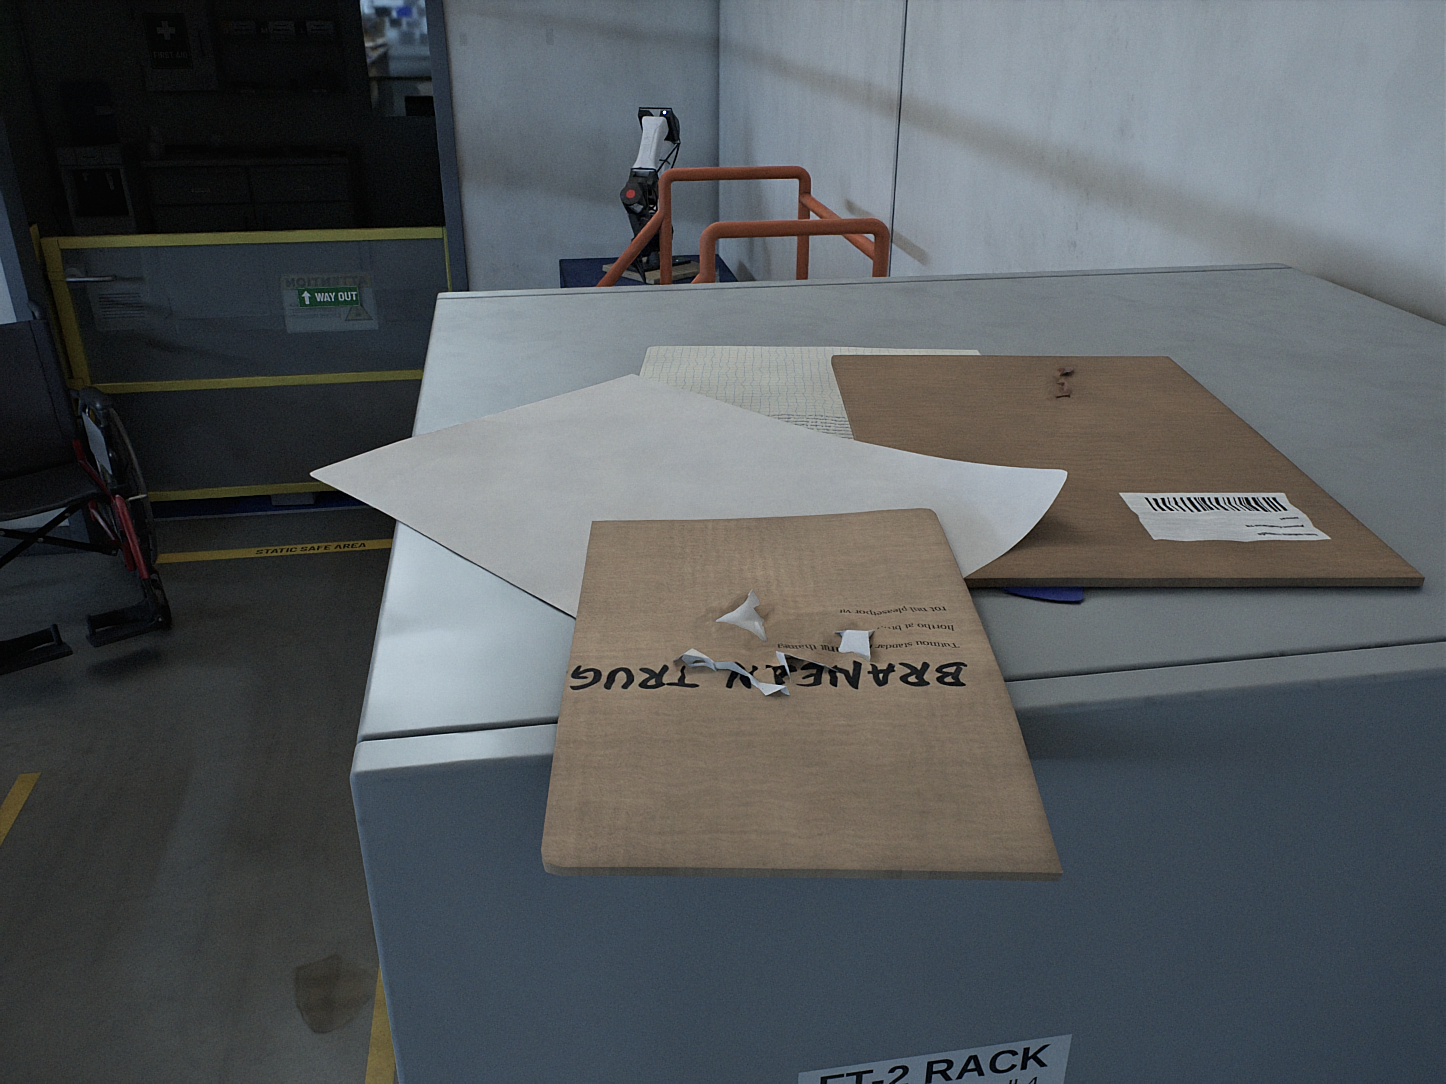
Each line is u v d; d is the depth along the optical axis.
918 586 0.460
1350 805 0.444
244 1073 2.181
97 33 6.158
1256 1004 0.484
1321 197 0.995
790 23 2.790
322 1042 2.245
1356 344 0.787
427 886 0.387
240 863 2.687
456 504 0.545
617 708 0.389
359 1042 2.245
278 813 2.845
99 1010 2.309
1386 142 0.916
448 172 3.756
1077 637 0.442
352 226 6.366
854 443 0.604
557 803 0.353
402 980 0.402
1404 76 0.893
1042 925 0.443
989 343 0.783
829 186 2.546
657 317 0.835
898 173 2.084
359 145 6.601
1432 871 0.468
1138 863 0.438
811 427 0.633
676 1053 0.439
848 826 0.350
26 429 3.662
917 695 0.398
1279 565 0.486
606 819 0.348
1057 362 0.719
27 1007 2.315
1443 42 0.854
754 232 1.851
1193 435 0.618
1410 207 0.896
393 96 6.519
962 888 0.428
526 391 0.690
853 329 0.811
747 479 0.568
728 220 3.791
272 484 4.281
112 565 3.999
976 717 0.390
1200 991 0.474
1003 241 1.653
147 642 3.551
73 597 3.797
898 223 2.103
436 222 6.845
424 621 0.450
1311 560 0.490
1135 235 1.299
